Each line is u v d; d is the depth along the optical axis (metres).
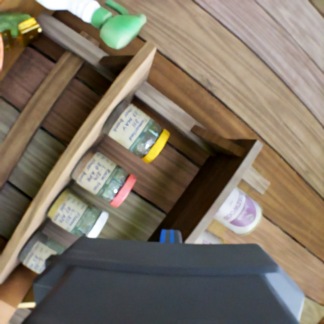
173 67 0.560
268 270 0.069
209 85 0.580
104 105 0.322
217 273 0.070
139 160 0.570
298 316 0.068
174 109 0.505
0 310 0.343
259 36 0.590
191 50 0.562
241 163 0.402
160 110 0.501
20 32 0.352
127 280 0.066
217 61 0.577
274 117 0.622
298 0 0.600
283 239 0.678
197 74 0.572
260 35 0.590
